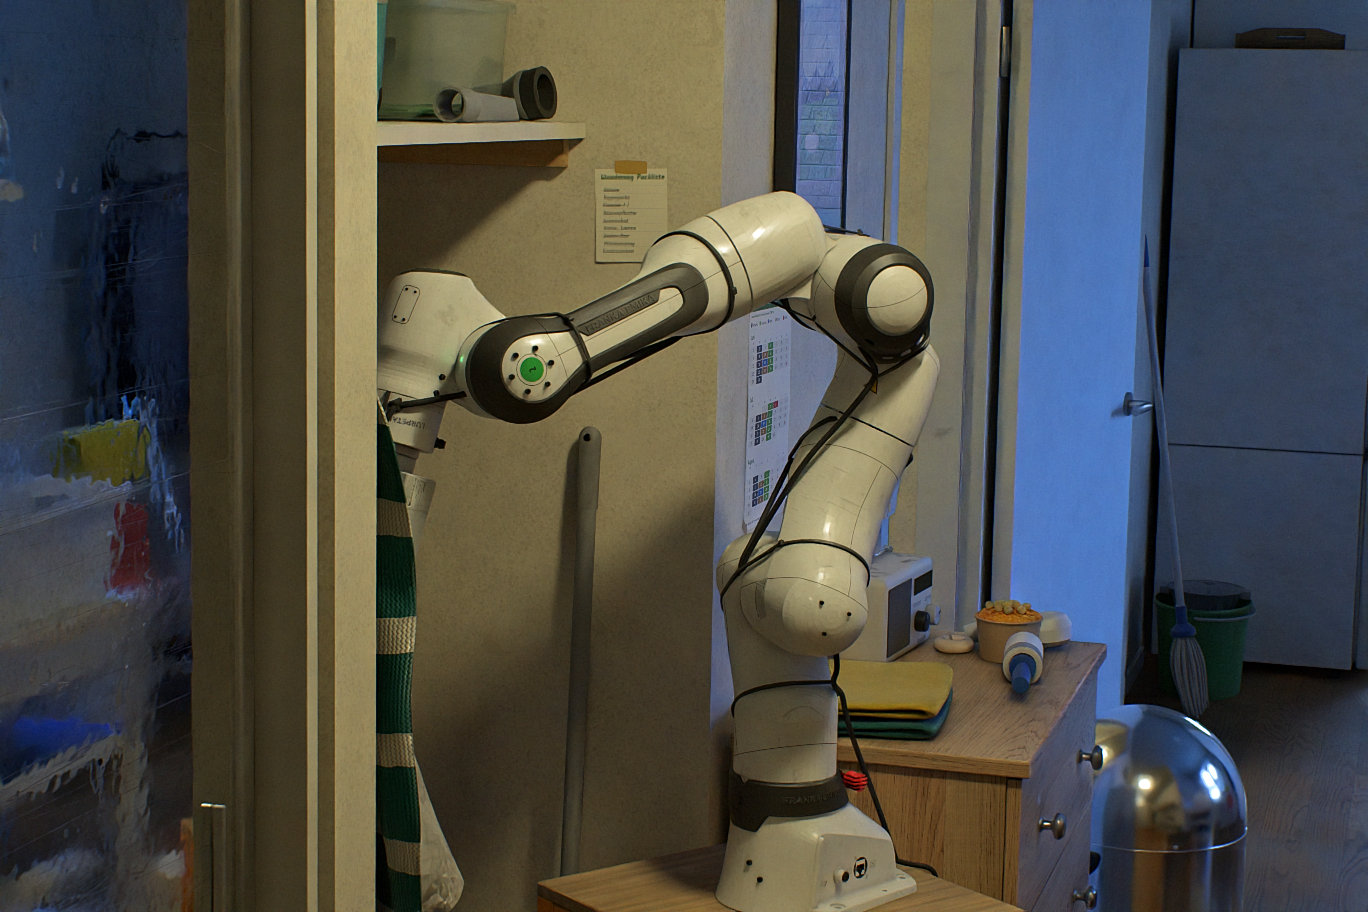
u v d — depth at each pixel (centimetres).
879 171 378.8
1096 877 417.3
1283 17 790.3
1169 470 702.0
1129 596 730.4
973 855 304.3
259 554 197.3
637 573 306.8
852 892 270.1
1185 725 423.5
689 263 249.6
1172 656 705.8
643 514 305.5
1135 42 528.5
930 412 475.5
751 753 265.9
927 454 476.7
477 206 306.6
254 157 193.0
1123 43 520.2
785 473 269.8
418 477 243.4
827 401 265.1
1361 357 738.1
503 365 238.4
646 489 305.0
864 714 308.5
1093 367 518.6
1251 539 754.2
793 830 265.3
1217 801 416.6
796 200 257.2
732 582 268.4
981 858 304.0
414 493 243.3
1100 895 417.3
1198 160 744.3
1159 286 757.6
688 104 297.2
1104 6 505.2
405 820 215.7
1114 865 415.6
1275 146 737.4
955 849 304.8
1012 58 465.8
